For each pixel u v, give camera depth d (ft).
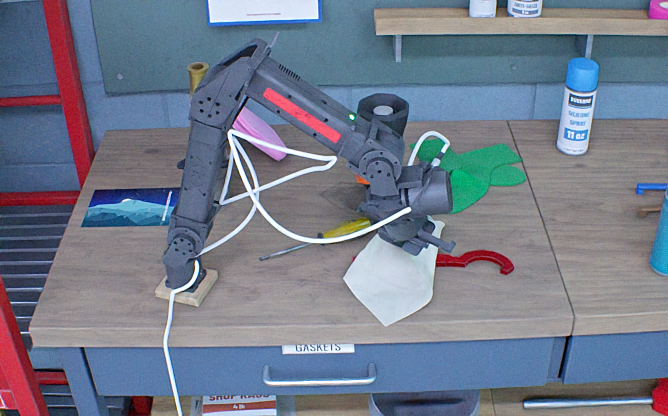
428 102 6.077
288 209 5.267
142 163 5.732
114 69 5.782
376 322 4.427
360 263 4.724
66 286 4.684
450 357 4.714
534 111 6.134
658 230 4.602
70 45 5.580
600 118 6.176
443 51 5.767
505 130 6.020
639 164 5.638
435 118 6.155
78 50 5.765
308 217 5.196
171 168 5.674
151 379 4.775
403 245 4.390
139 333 4.426
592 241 4.953
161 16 5.565
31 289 5.476
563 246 4.920
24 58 5.782
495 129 6.032
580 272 4.723
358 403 6.947
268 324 4.426
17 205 6.304
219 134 3.959
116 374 4.749
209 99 3.807
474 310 4.488
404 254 4.826
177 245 4.338
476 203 5.290
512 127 6.054
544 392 6.989
